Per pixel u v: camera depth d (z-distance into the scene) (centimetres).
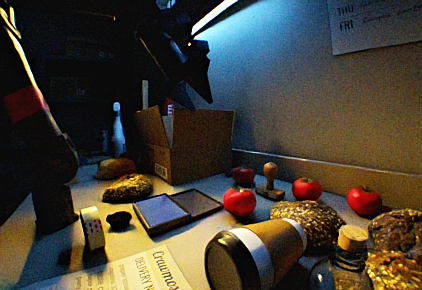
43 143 22.7
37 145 20.5
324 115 37.8
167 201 31.6
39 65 123.5
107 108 204.0
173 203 30.8
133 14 29.0
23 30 134.4
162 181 47.4
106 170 48.5
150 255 18.9
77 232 22.4
